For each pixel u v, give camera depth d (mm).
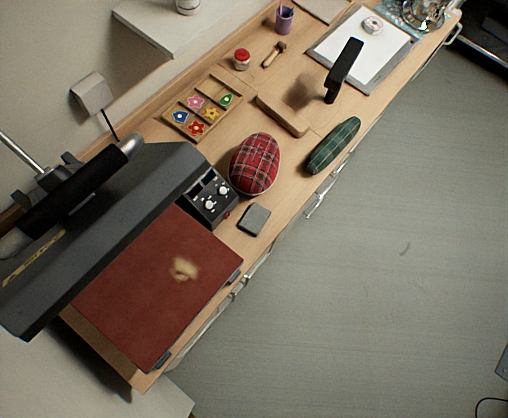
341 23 1469
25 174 967
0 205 966
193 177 581
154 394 1233
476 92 2602
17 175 947
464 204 2228
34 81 810
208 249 949
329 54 1395
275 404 1696
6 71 744
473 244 2128
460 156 2366
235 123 1253
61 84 875
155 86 1178
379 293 1954
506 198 2277
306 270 1962
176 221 970
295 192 1173
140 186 547
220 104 1253
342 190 2177
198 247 948
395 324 1899
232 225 1107
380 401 1748
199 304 893
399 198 2196
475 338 1914
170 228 961
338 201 2145
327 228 2070
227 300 1570
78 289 498
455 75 2646
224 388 1700
